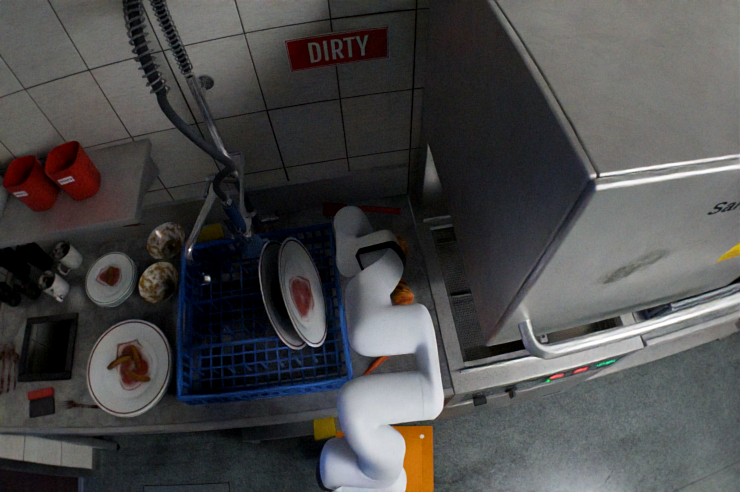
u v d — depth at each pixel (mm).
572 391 1953
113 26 847
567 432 1855
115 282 1395
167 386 1210
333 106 1176
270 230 1500
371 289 780
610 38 493
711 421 1781
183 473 1848
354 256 934
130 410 1157
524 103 495
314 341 1161
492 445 1859
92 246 1507
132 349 1249
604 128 413
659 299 788
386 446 669
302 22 938
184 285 1315
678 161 387
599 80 451
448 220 1482
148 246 1433
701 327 1203
